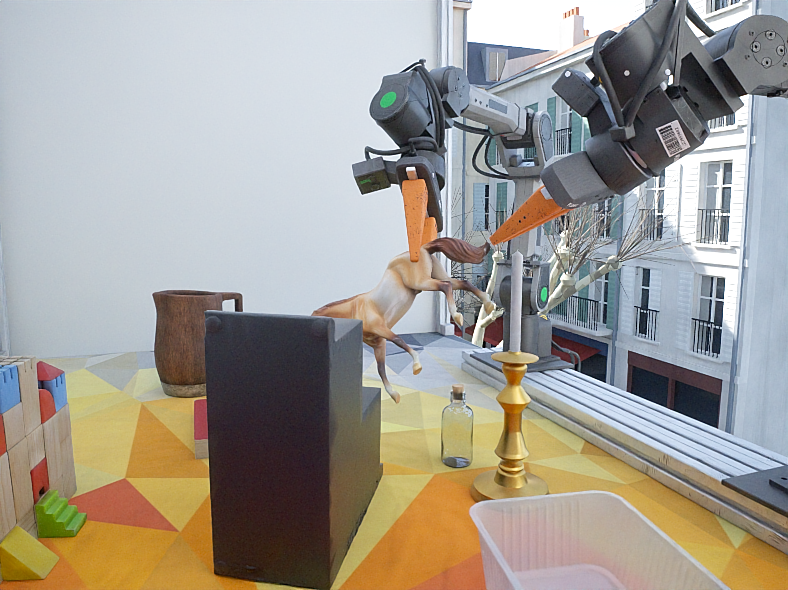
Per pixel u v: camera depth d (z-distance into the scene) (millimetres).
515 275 621
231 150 1364
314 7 1381
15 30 1196
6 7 1185
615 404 847
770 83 456
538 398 938
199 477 703
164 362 998
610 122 514
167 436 834
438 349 1375
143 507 628
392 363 1248
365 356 1310
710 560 523
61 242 1276
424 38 1473
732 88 468
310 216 1441
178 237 1352
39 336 1286
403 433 848
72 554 536
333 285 1481
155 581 498
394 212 1506
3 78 1201
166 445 801
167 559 532
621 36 457
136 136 1297
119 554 538
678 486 652
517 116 955
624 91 476
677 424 759
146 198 1320
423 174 698
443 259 1532
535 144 999
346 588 492
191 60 1312
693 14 490
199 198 1356
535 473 713
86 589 484
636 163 499
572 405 842
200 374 1004
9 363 542
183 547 552
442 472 719
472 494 653
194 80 1320
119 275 1323
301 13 1373
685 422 773
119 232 1311
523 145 1019
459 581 501
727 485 578
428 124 753
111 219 1303
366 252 1497
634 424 762
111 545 553
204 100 1332
